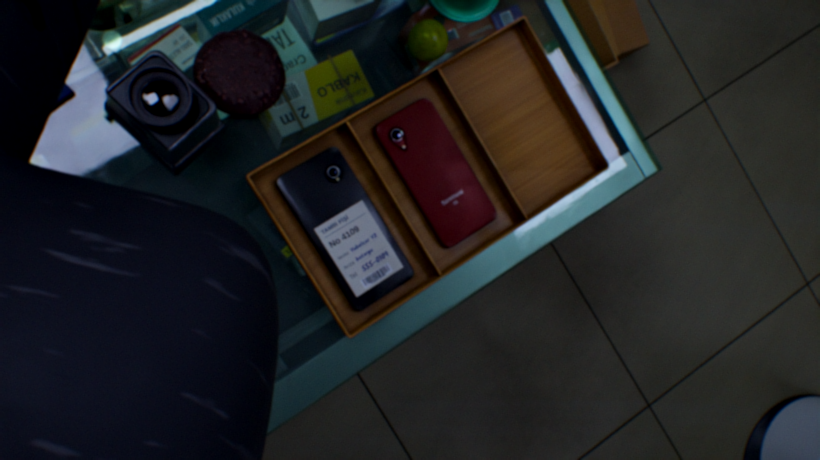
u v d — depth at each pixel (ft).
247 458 0.412
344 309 2.516
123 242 0.376
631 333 6.269
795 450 6.100
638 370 6.268
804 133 6.812
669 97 6.474
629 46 5.764
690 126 6.511
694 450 6.363
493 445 5.912
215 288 0.387
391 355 5.736
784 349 6.641
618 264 6.272
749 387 6.531
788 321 6.666
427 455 5.771
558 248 6.141
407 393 5.754
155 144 2.225
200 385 0.364
